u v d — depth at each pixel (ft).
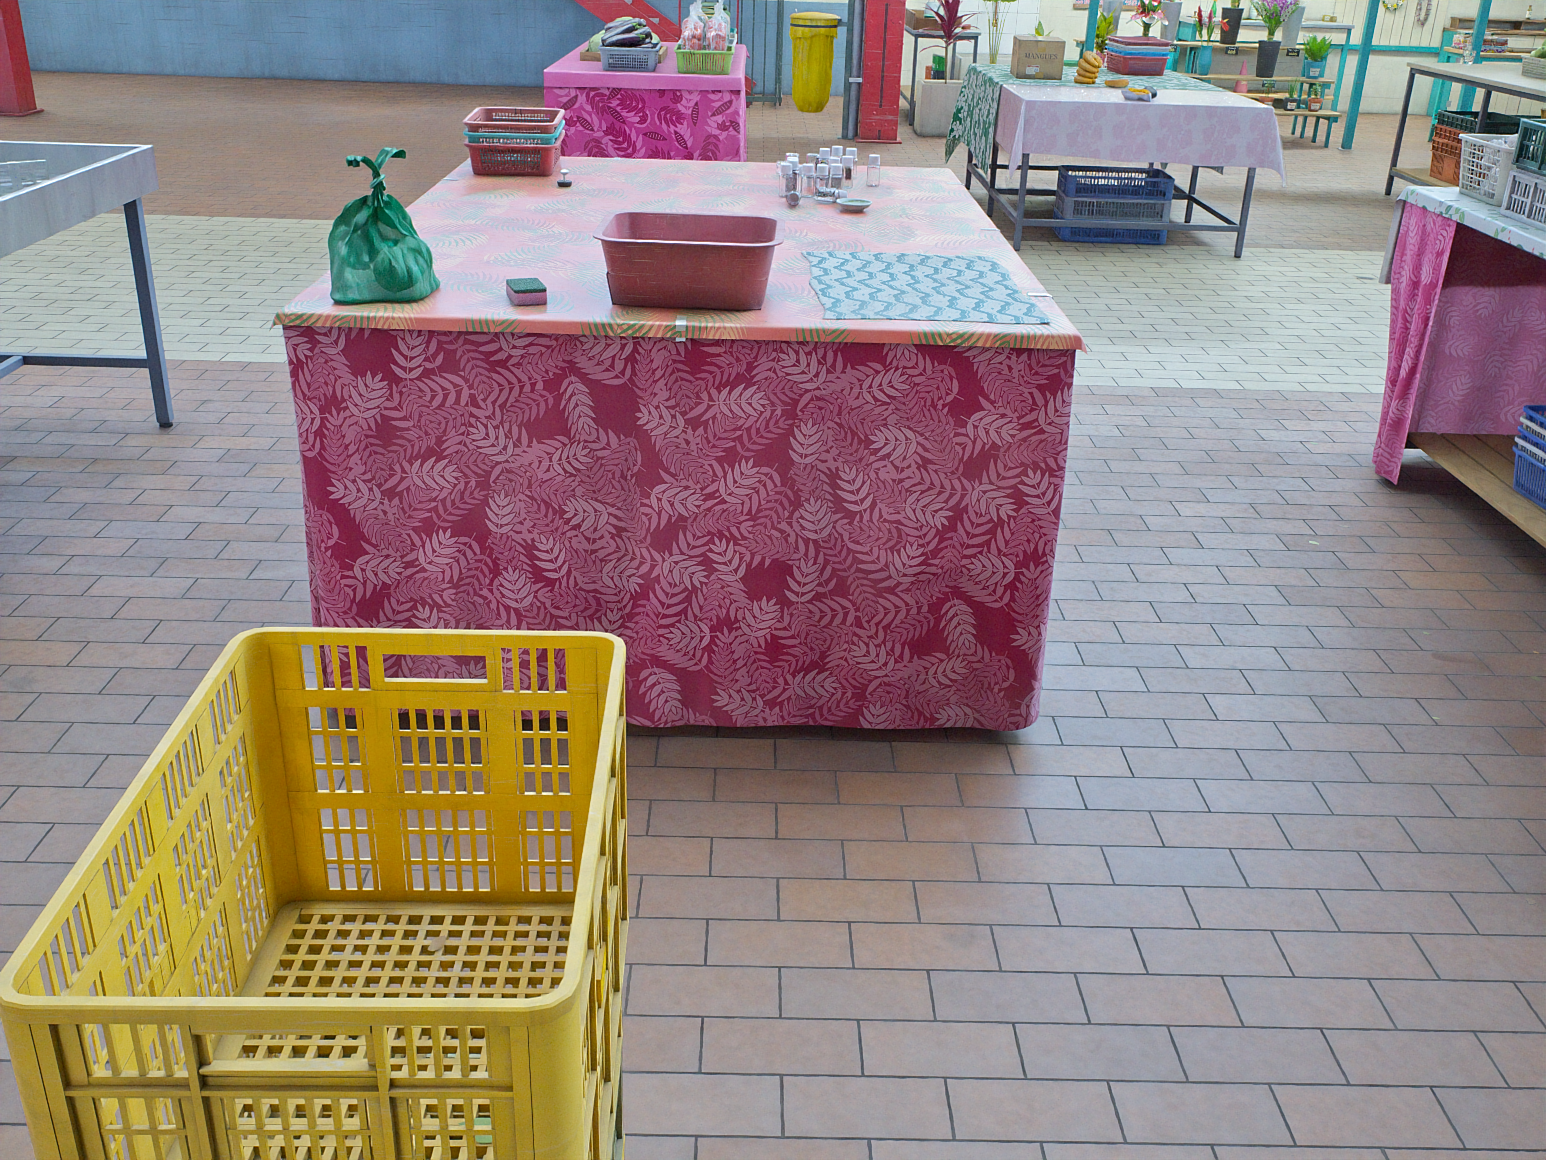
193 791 4.539
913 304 9.407
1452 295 15.325
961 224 12.055
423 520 9.332
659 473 9.201
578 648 5.111
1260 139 24.850
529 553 9.401
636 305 9.107
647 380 8.963
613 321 8.798
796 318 8.985
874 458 9.179
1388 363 15.313
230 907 4.911
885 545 9.421
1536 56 28.773
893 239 11.379
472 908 5.520
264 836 5.275
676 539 9.380
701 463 9.186
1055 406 9.030
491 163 13.529
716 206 12.467
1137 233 27.439
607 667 5.134
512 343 8.848
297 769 5.284
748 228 9.732
